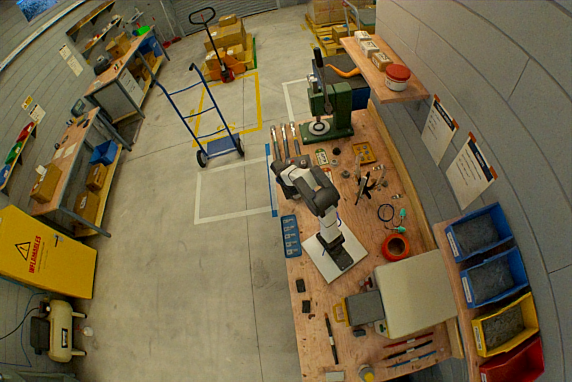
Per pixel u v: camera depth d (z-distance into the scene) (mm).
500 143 419
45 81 1819
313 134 1286
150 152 2819
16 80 1348
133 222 2297
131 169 2737
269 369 1423
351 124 1337
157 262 2009
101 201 2321
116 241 2209
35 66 1609
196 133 2806
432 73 640
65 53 2107
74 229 2194
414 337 740
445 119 641
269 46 3669
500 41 318
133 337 1640
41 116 1807
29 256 1206
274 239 1956
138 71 3439
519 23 245
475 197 557
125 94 2820
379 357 731
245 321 1642
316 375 739
